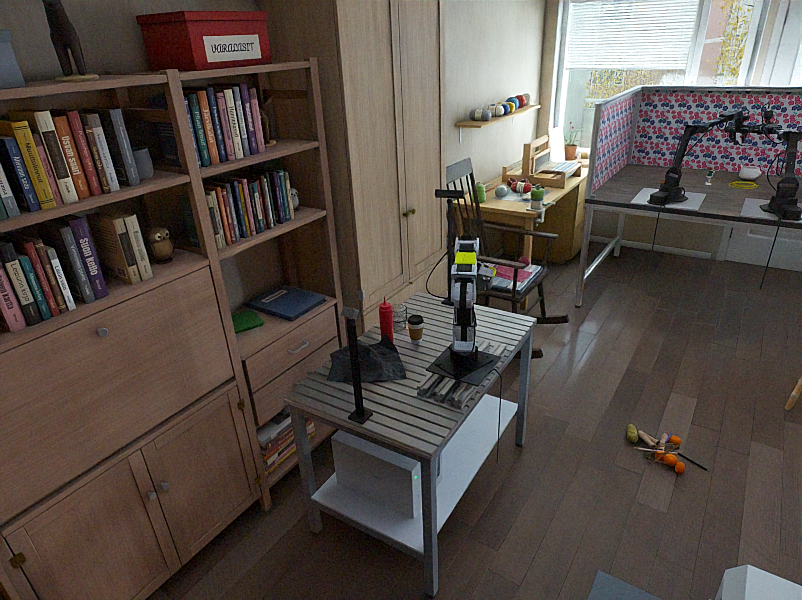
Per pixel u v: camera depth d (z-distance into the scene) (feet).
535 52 14.643
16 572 4.767
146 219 6.143
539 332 11.660
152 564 6.063
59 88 4.213
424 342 7.033
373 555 6.834
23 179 4.247
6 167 4.264
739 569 5.151
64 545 5.115
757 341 10.948
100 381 5.040
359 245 7.616
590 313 12.328
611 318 12.073
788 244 13.686
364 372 6.449
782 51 12.227
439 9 7.999
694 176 12.635
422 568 6.638
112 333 5.034
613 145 12.423
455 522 7.240
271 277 8.103
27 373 4.480
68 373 4.769
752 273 13.868
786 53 12.202
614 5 13.986
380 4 6.877
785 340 10.934
